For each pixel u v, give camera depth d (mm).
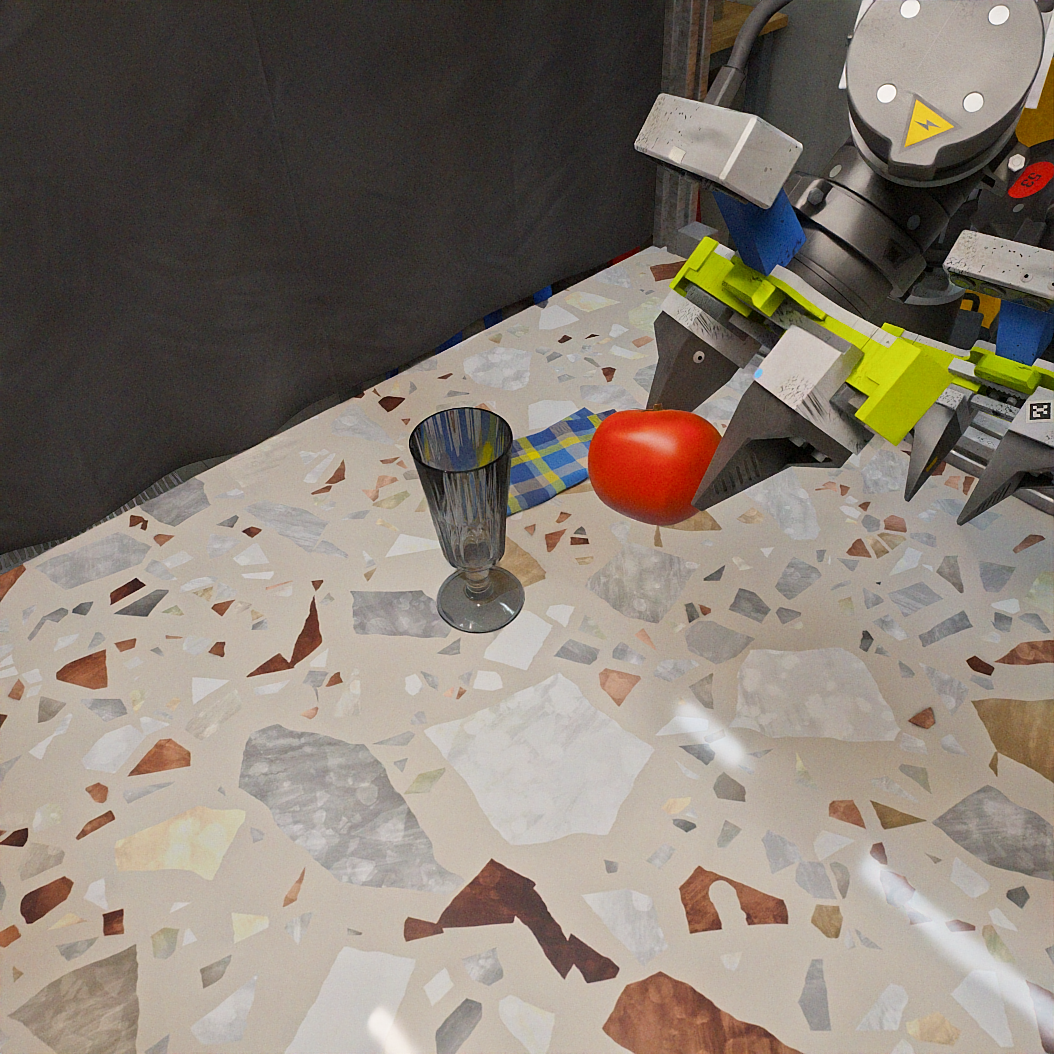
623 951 573
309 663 749
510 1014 550
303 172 859
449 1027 546
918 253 380
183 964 580
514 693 718
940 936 571
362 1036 545
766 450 390
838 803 639
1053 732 671
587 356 1050
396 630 770
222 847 636
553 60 994
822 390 355
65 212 740
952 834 619
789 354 373
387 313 1003
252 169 825
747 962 565
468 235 1037
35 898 616
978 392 581
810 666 724
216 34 747
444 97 920
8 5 645
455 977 567
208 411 910
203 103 762
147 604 804
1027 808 629
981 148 323
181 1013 559
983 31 306
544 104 1016
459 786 662
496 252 1080
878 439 920
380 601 794
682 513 416
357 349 1004
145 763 688
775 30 2265
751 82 2296
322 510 882
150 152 743
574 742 684
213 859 630
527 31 949
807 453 386
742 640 745
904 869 603
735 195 338
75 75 689
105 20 676
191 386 886
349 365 1009
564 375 1025
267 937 590
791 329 379
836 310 377
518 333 1091
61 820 657
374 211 927
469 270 1065
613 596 786
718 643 744
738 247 402
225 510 888
